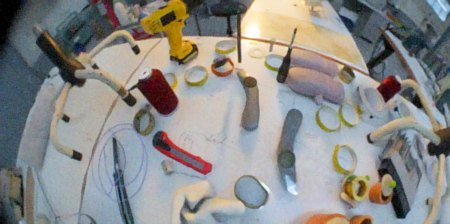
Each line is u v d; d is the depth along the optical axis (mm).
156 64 397
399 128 190
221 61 349
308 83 305
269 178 267
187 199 206
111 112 333
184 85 355
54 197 205
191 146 293
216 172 272
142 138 300
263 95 338
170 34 298
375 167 262
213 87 349
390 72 1550
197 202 214
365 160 271
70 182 241
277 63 382
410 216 185
